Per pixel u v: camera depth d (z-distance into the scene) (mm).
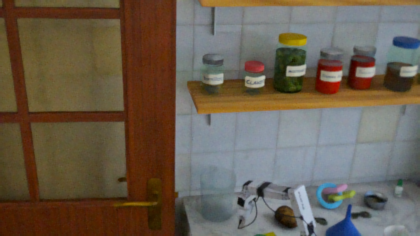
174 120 1412
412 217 1719
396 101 1526
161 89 1368
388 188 1877
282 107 1461
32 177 1449
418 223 1689
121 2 1259
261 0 1290
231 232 1609
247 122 1704
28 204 1487
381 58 1694
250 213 1581
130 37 1297
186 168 1737
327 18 1595
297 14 1570
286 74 1493
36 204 1489
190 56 1564
